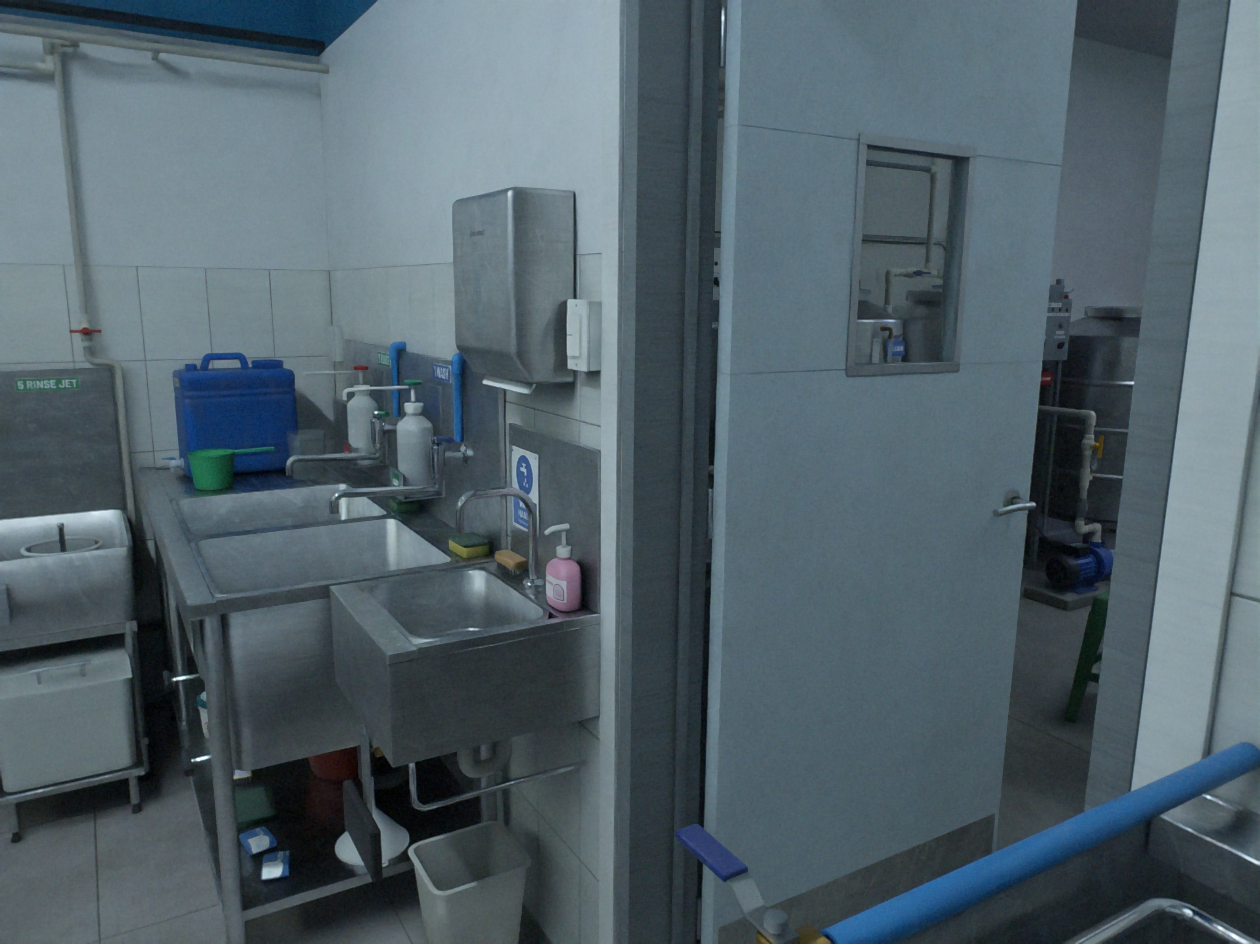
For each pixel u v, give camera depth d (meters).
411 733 1.525
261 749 1.873
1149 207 5.639
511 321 1.606
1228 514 0.728
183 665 2.698
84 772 2.467
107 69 2.815
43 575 2.483
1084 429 4.720
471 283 1.741
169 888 2.240
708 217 1.530
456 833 2.013
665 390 1.546
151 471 2.977
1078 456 4.765
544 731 1.969
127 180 2.891
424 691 1.524
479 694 1.578
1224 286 0.716
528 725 1.639
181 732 2.656
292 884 1.983
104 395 2.948
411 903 2.195
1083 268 5.412
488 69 1.912
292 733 1.900
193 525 2.627
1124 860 0.714
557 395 1.768
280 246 3.153
